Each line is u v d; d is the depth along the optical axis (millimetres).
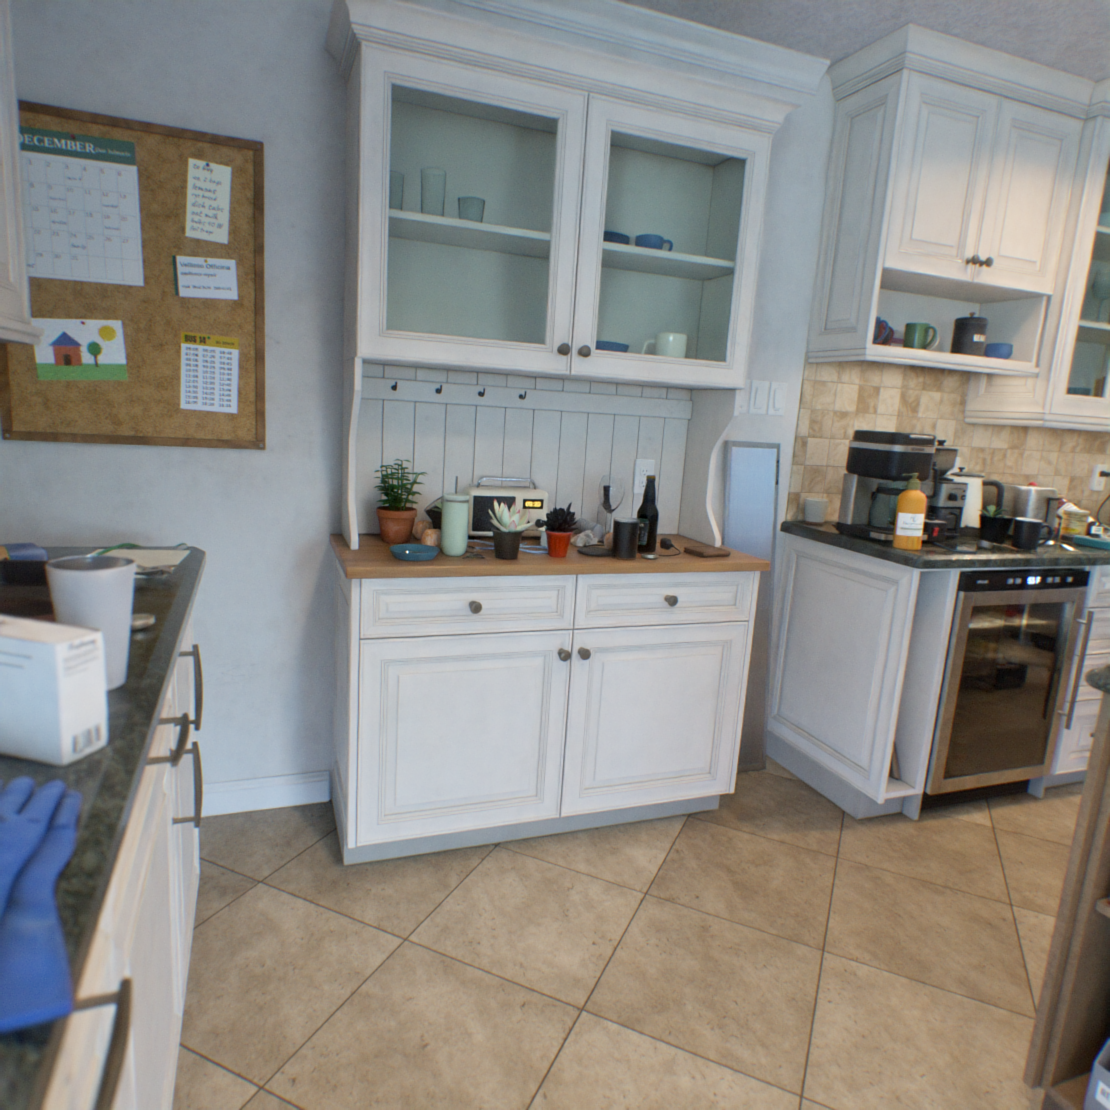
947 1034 1646
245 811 2329
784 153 2553
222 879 2003
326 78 2032
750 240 2243
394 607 1923
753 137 2182
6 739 725
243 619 2229
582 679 2160
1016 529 2523
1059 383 2740
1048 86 2481
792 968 1814
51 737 711
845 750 2569
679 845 2302
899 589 2345
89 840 610
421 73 1841
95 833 622
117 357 1978
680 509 2663
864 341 2477
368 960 1750
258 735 2311
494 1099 1422
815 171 2608
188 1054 1474
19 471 1961
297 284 2105
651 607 2205
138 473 2058
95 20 1835
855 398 2846
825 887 2141
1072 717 2611
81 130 1859
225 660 2234
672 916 1973
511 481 2424
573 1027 1601
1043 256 2662
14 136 1445
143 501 2076
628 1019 1629
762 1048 1577
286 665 2300
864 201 2470
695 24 2296
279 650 2284
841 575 2587
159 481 2080
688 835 2360
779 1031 1624
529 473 2440
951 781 2526
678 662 2264
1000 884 2209
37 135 1831
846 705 2563
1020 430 3179
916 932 1974
